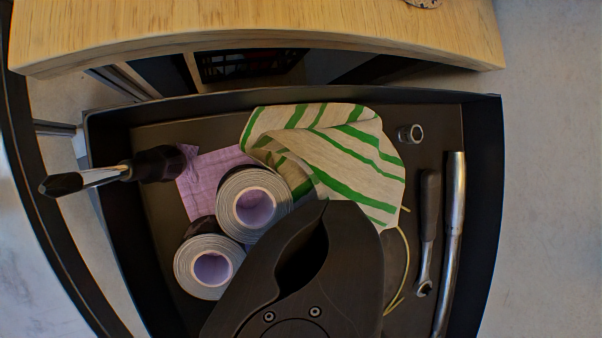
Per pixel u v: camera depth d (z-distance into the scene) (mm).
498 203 269
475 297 309
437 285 326
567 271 195
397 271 285
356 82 511
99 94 746
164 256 183
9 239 110
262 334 66
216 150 192
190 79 373
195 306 196
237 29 130
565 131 194
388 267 278
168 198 181
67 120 699
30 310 116
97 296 177
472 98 255
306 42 169
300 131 201
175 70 243
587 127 166
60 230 159
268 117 197
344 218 121
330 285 81
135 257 139
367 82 473
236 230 155
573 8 142
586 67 152
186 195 186
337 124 217
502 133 250
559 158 206
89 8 91
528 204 255
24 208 118
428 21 183
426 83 405
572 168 191
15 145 121
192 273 146
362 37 164
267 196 182
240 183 153
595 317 148
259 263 96
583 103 166
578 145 180
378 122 205
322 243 134
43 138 658
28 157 135
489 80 284
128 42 108
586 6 127
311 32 150
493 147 267
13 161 115
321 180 194
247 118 200
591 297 158
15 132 121
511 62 243
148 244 170
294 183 186
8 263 109
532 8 189
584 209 178
